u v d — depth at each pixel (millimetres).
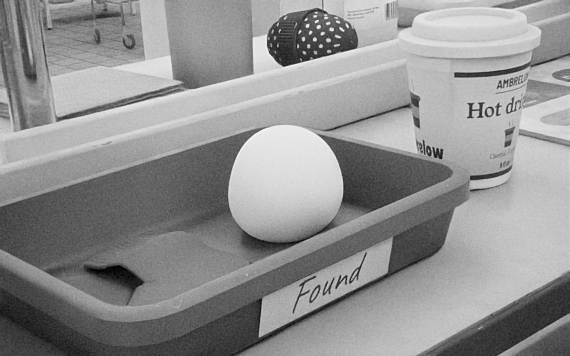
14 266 426
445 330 444
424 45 580
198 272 493
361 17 1019
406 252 497
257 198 516
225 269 494
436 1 1078
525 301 470
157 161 563
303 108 728
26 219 509
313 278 443
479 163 604
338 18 923
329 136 589
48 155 596
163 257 504
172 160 571
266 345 438
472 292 479
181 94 727
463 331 445
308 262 429
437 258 519
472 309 462
